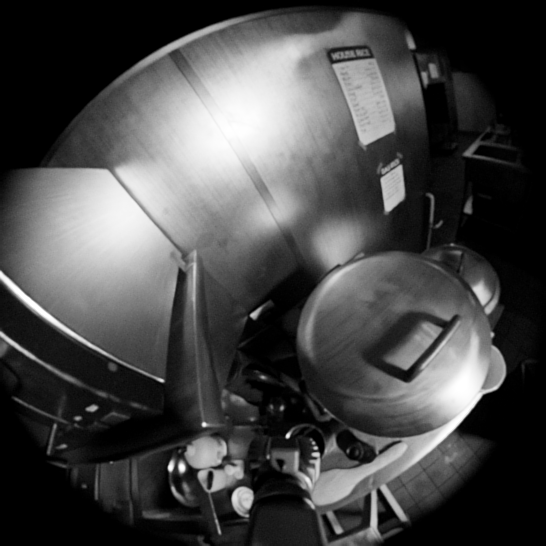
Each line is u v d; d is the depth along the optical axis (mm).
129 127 220
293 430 333
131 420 98
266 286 542
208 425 106
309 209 462
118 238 187
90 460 105
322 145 379
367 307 258
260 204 409
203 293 282
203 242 404
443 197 1588
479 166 738
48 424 66
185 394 130
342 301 295
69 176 128
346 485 238
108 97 168
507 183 569
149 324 162
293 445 98
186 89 223
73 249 108
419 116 405
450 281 201
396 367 180
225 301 420
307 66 256
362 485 225
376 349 210
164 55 165
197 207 359
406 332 198
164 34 358
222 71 223
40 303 61
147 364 126
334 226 522
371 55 252
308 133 353
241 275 489
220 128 289
